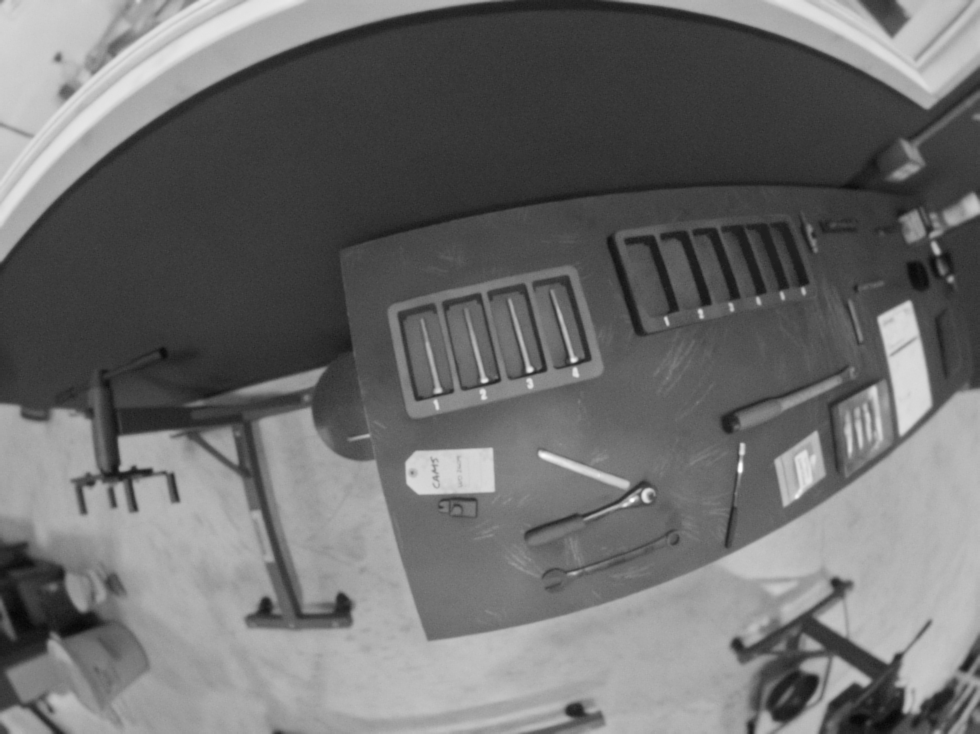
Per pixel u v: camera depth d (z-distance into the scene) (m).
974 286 0.967
